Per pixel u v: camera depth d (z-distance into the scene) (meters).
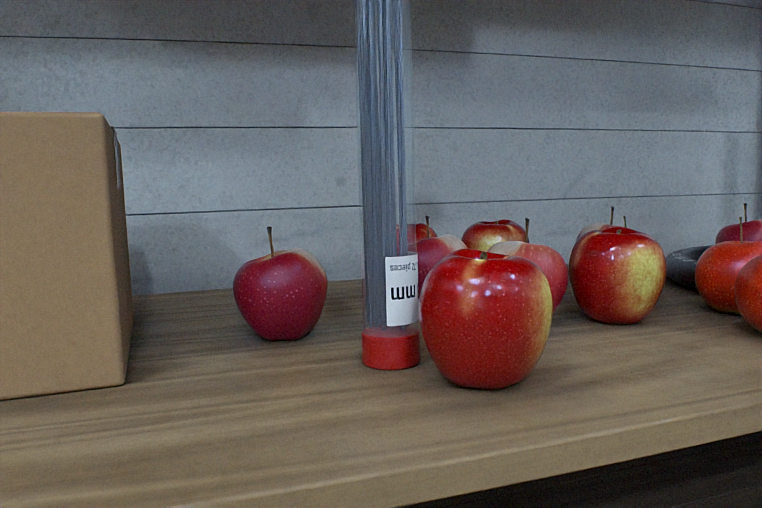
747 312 0.428
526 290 0.318
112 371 0.360
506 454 0.263
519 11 0.848
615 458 0.282
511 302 0.314
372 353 0.387
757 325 0.425
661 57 0.931
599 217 0.928
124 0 0.695
